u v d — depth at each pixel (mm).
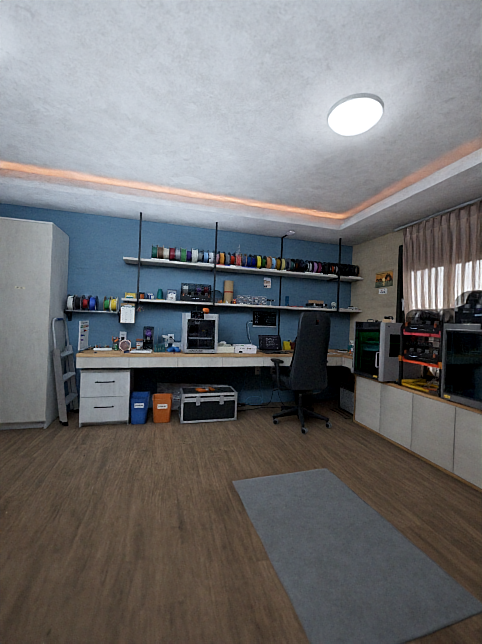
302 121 2038
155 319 3754
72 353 3383
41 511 1737
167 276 3789
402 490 2100
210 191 3230
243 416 3556
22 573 1323
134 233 3671
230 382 4041
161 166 2728
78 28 1431
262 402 4175
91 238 3536
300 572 1379
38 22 1409
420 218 3262
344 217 3874
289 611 1197
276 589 1292
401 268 3607
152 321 3744
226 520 1720
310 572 1381
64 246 3316
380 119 1989
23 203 3265
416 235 3303
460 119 1960
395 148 2311
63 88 1820
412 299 3355
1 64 1659
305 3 1280
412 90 1732
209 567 1392
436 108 1869
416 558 1488
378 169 2635
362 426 3360
